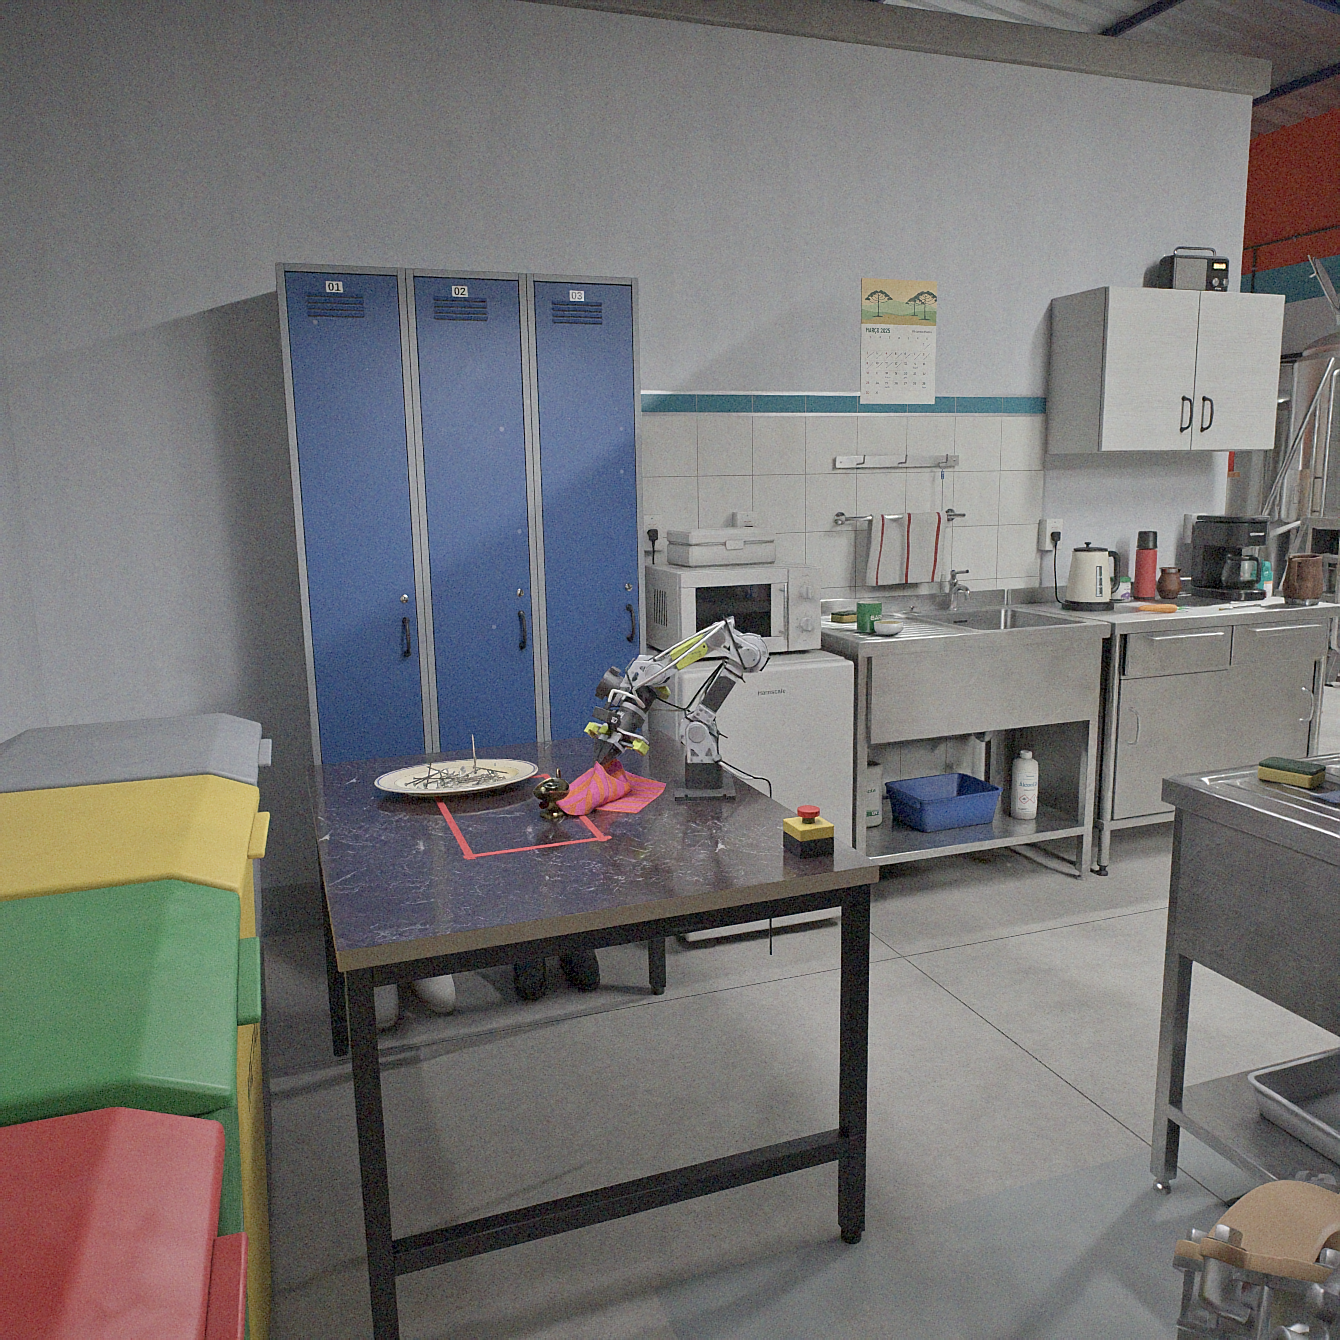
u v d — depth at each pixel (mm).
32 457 2971
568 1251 1986
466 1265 1955
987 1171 2192
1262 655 3827
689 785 2297
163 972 1067
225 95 2985
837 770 3277
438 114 3175
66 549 3035
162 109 2941
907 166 3694
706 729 2274
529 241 3319
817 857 1904
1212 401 3864
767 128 3510
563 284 2958
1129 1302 1837
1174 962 2027
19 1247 677
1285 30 8087
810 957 3183
